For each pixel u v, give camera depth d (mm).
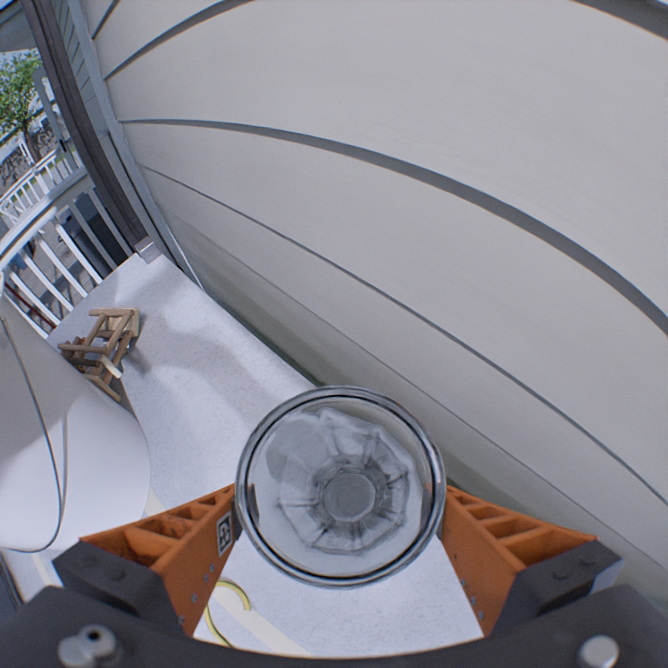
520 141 91
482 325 184
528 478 274
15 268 2338
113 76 284
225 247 446
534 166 94
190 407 347
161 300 451
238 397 352
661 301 77
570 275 118
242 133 218
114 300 465
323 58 117
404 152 135
